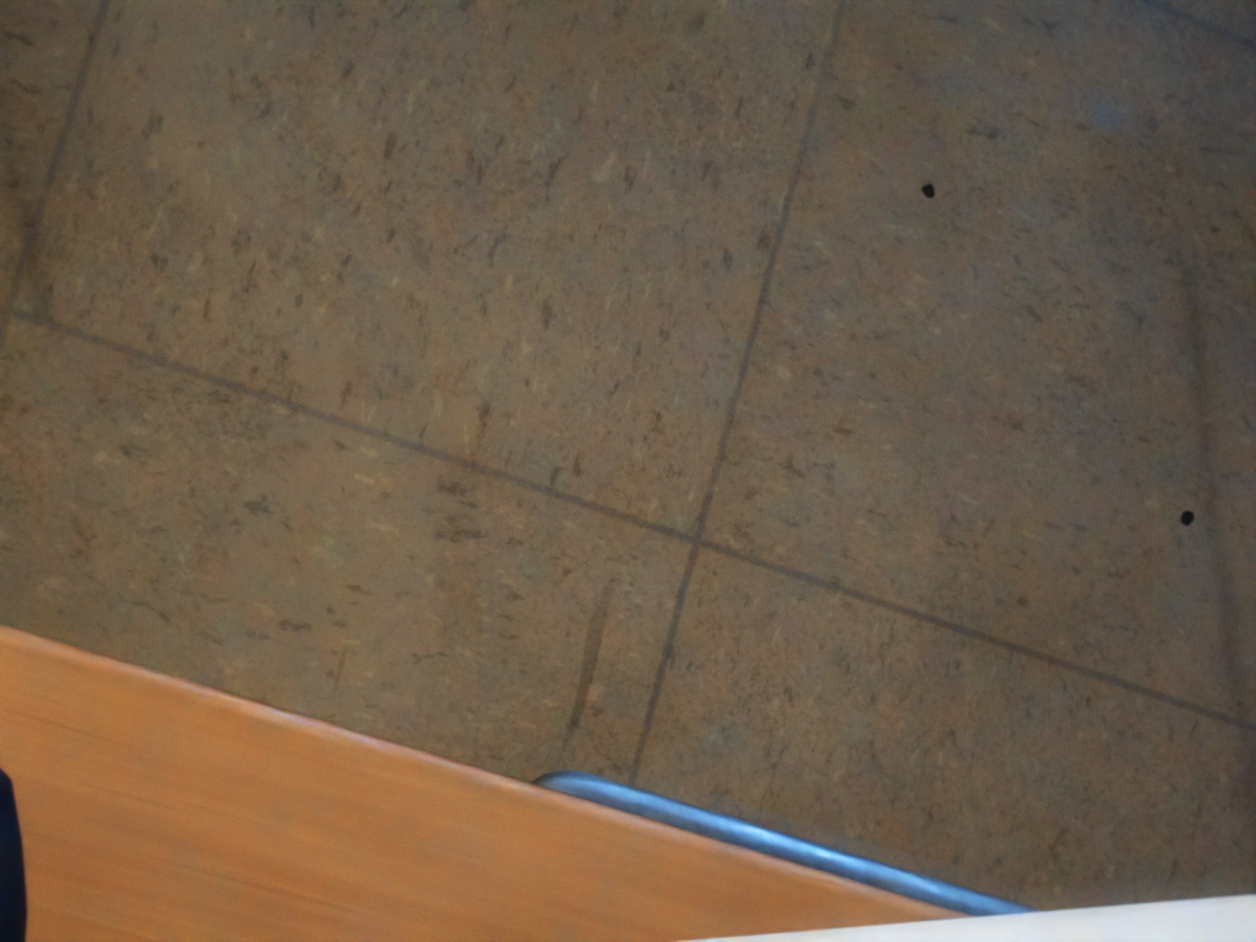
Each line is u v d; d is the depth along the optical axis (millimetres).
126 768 421
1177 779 1347
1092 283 1350
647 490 1267
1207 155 1376
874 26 1321
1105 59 1361
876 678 1298
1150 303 1360
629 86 1278
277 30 1225
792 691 1284
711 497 1277
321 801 430
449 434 1238
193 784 424
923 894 533
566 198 1264
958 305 1325
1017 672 1322
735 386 1285
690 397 1277
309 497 1215
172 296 1201
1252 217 1382
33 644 418
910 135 1323
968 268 1329
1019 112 1343
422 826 435
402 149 1240
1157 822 1341
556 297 1259
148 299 1198
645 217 1276
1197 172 1374
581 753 1248
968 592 1317
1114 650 1340
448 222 1245
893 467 1308
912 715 1303
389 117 1239
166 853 422
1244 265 1379
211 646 1196
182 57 1210
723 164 1290
